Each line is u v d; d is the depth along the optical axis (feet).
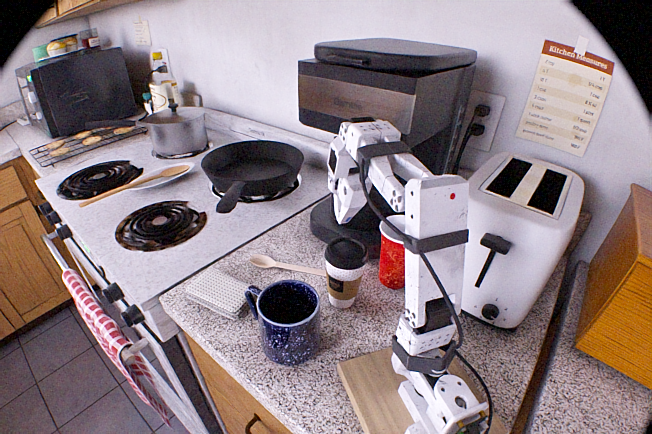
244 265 1.951
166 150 3.132
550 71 1.646
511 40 1.699
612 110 1.520
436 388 1.043
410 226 0.941
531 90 1.768
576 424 1.199
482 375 1.396
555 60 1.597
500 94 1.902
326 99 1.571
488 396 1.103
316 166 3.034
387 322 1.627
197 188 2.698
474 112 1.977
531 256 1.257
